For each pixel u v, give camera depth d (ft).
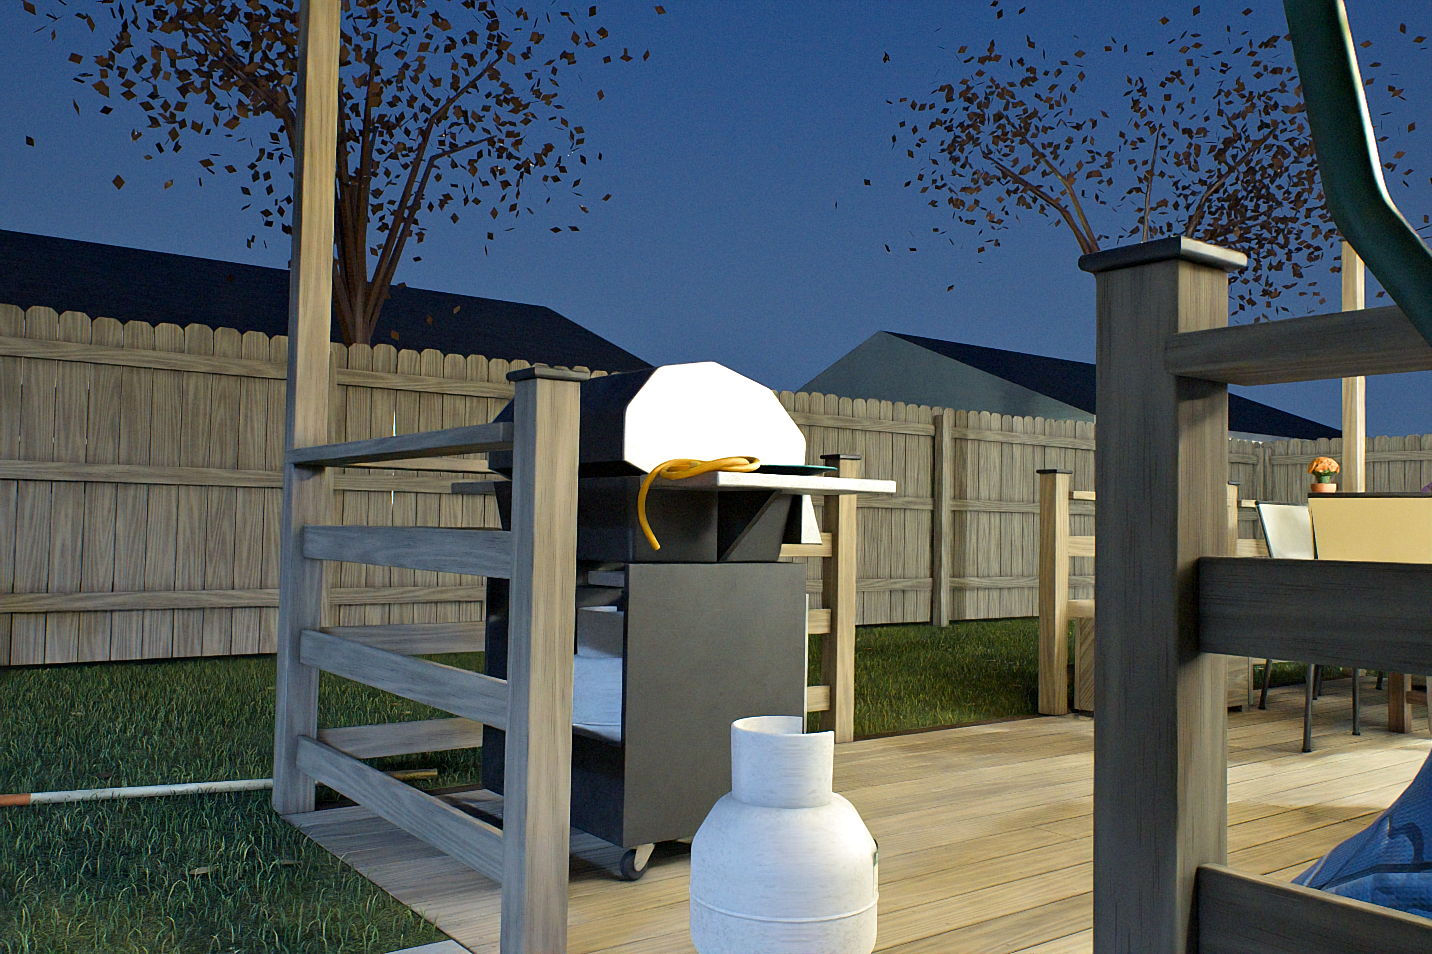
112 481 19.688
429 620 23.111
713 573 8.831
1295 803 11.409
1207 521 3.590
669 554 8.742
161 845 9.266
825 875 5.963
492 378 24.021
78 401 19.529
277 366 21.341
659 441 8.604
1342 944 3.166
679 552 8.794
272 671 19.812
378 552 8.918
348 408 22.230
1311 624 3.267
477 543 7.545
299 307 10.398
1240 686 17.235
